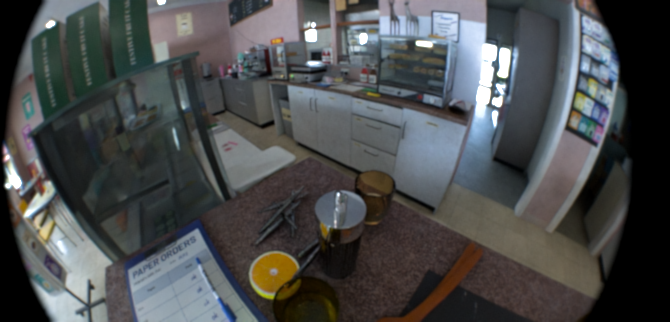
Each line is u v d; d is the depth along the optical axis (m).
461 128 1.060
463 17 1.063
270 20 2.862
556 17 0.640
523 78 1.351
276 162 0.682
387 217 0.376
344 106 1.772
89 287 0.559
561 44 0.698
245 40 3.739
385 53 1.757
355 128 1.782
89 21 0.133
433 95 1.195
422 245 0.305
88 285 0.562
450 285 0.215
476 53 1.129
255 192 0.468
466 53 1.198
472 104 1.342
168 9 2.836
